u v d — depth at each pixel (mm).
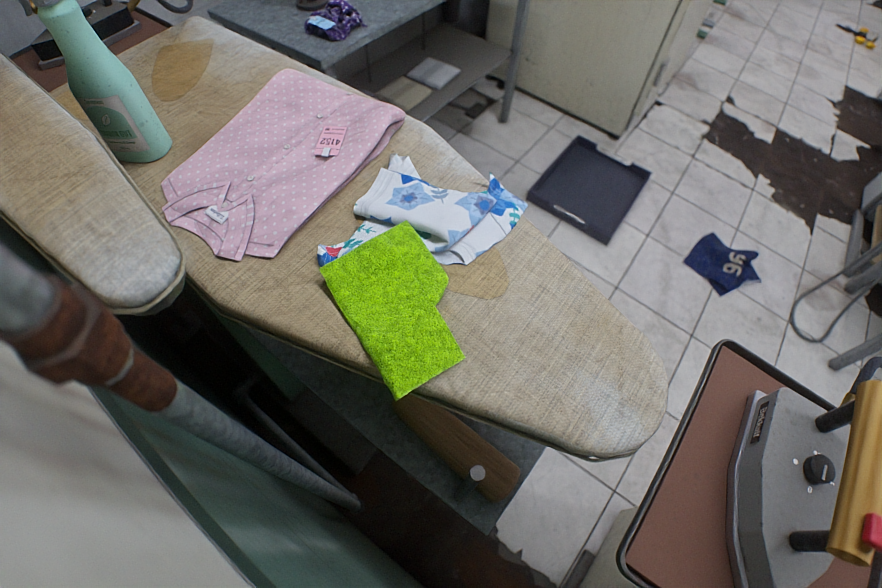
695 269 1641
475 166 1895
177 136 615
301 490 929
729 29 2751
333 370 758
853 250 1687
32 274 156
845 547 267
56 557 134
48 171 337
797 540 318
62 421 229
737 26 2788
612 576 928
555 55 1895
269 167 562
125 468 252
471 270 499
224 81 689
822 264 1684
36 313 157
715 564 361
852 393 396
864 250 1735
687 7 1419
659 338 1486
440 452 654
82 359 175
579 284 494
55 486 170
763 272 1650
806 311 1559
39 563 125
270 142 585
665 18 1490
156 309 307
